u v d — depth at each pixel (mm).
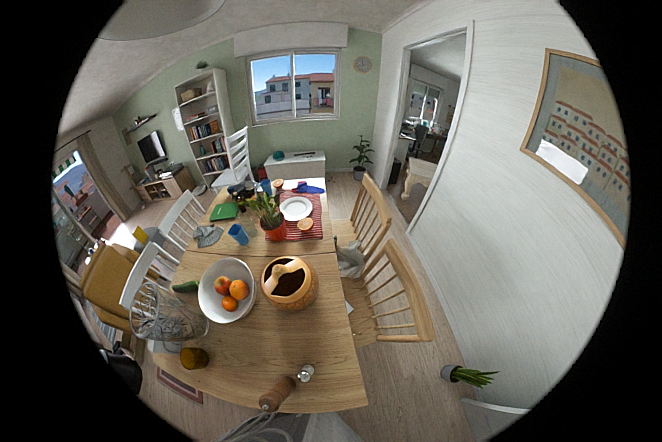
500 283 395
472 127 606
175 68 723
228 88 1316
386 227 584
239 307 321
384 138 1885
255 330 276
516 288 285
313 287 353
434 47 1217
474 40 314
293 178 2040
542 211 233
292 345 262
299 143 2141
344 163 2519
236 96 1433
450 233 881
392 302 924
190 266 382
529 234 291
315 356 241
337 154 2386
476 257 616
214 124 1464
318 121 1978
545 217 214
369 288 1041
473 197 678
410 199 2037
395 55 1140
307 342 277
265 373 165
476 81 458
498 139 449
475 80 461
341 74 1575
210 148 1742
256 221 666
